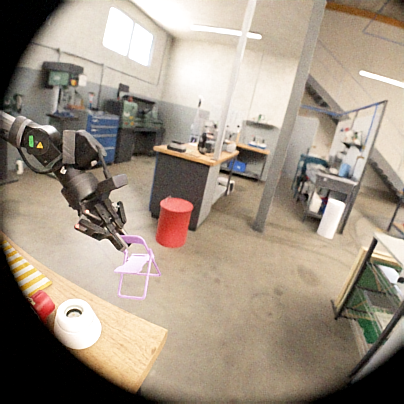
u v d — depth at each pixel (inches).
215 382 37.63
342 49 282.41
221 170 230.97
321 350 49.66
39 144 14.16
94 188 15.85
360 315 62.32
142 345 13.62
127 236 16.36
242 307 59.94
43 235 65.09
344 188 129.49
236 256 84.62
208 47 217.55
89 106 138.51
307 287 74.96
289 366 44.10
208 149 106.06
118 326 14.49
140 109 200.47
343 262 97.97
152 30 187.59
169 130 242.47
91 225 14.67
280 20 138.45
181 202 83.55
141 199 114.29
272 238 106.64
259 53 208.84
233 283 69.18
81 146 15.52
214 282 67.61
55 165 15.21
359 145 133.55
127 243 16.95
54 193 94.37
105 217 15.99
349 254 107.34
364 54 277.42
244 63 213.51
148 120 189.93
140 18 167.35
